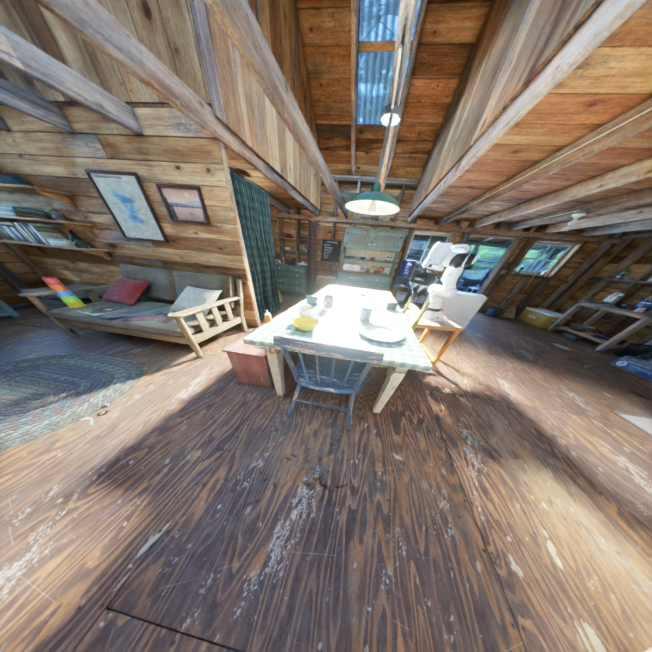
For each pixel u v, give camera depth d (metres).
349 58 1.789
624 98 0.802
